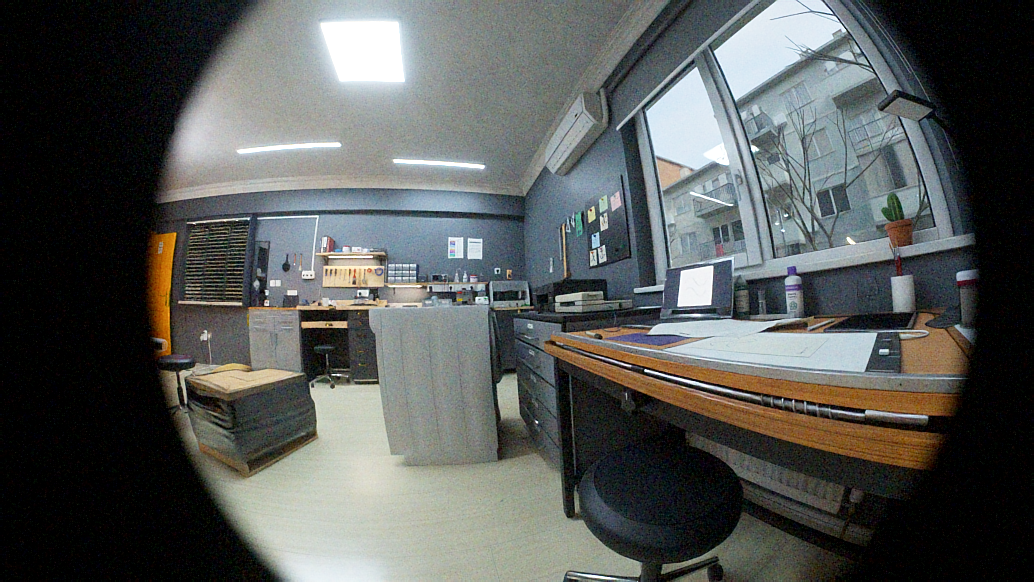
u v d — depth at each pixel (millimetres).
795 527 359
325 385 2127
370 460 1034
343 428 1319
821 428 153
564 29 1359
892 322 273
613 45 1470
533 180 3435
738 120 952
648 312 1085
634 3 1135
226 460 510
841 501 367
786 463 196
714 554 487
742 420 234
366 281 2925
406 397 1118
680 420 358
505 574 501
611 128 1692
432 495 859
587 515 354
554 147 2191
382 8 944
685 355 348
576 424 891
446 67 1565
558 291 1433
